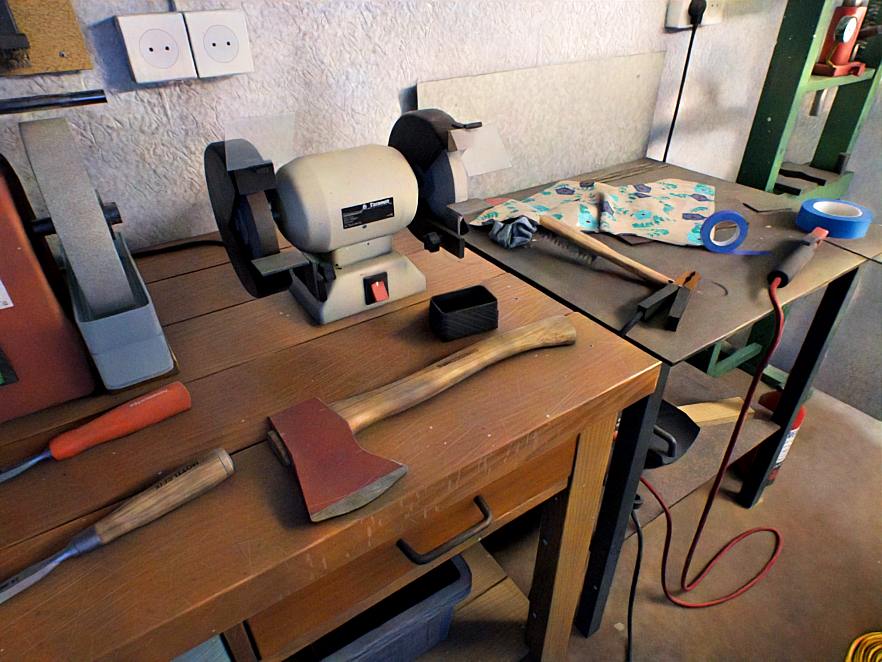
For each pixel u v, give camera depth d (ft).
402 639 2.993
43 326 1.749
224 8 2.728
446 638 3.370
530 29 3.762
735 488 5.117
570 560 2.786
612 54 4.276
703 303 2.819
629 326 2.584
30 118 2.507
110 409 1.911
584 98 4.200
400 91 3.443
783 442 4.529
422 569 2.060
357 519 1.514
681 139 5.247
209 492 1.598
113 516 1.449
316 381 2.019
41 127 1.691
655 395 2.763
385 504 1.555
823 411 5.970
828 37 4.299
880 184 5.171
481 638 3.367
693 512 4.901
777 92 4.175
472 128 2.135
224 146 1.940
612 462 3.119
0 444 1.769
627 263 3.016
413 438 1.769
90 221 1.657
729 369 6.033
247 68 2.788
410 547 1.850
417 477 1.635
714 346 5.344
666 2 4.342
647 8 4.260
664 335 2.583
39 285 1.691
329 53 3.103
